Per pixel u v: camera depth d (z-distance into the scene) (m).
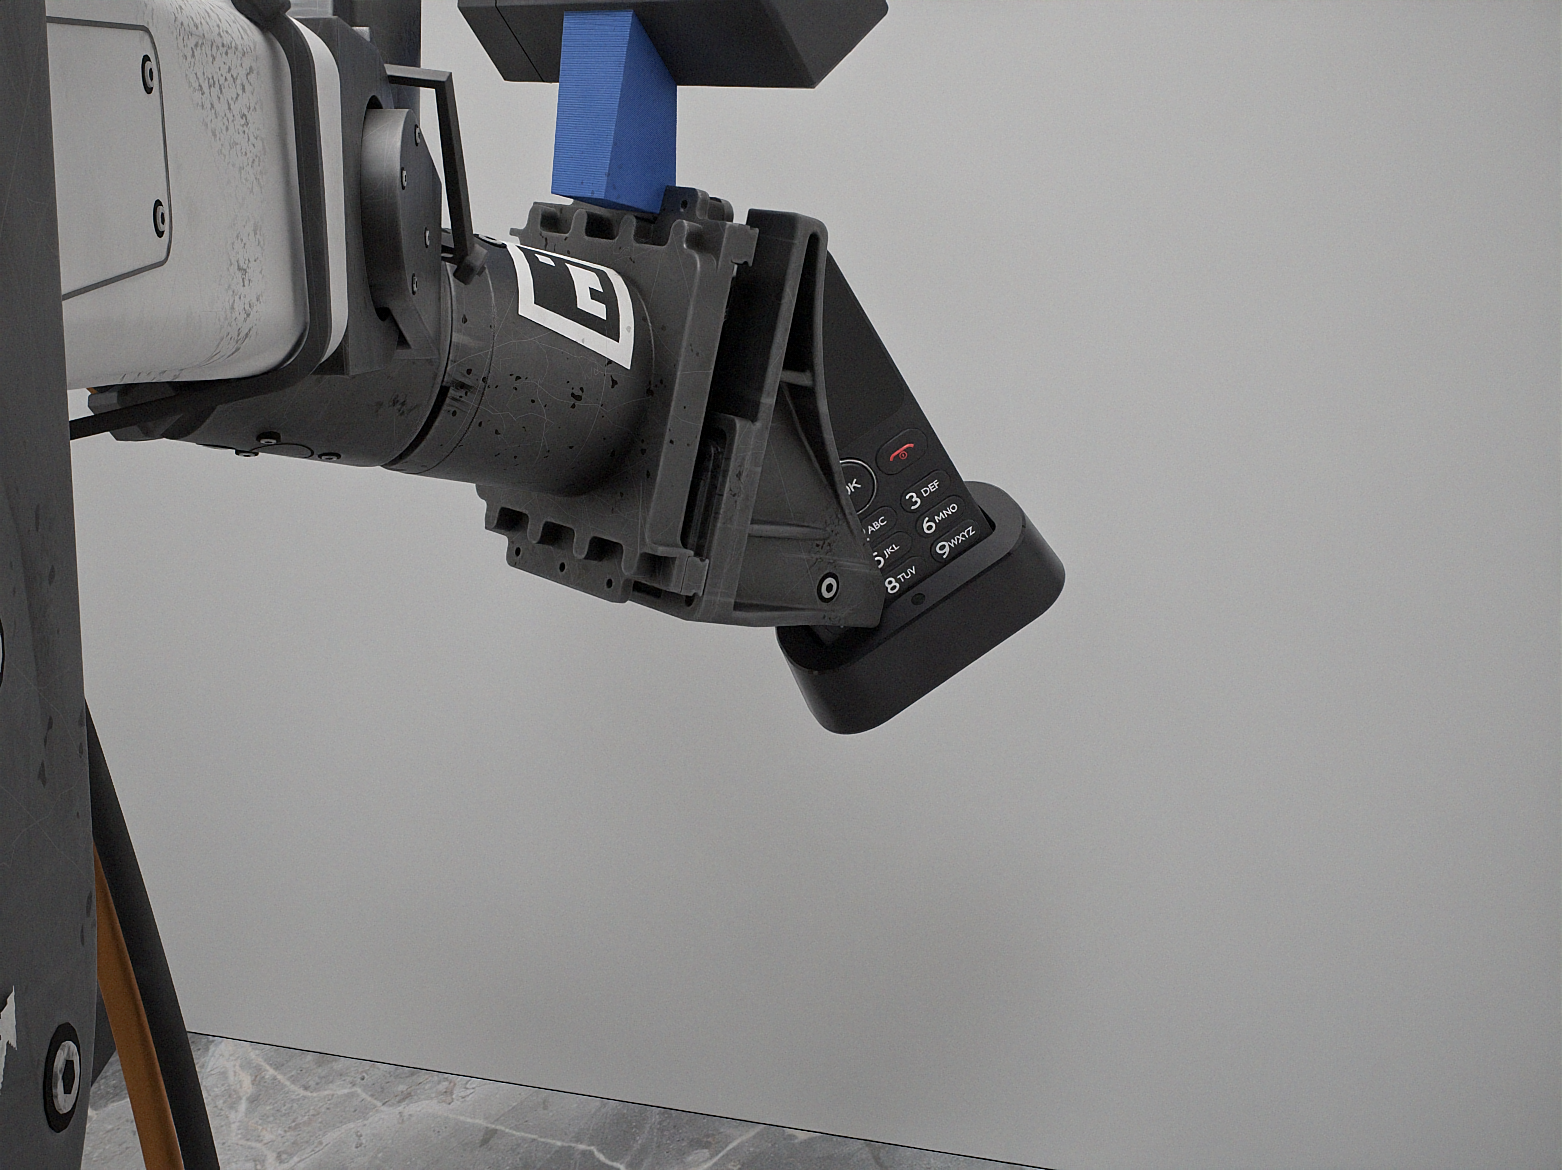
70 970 0.137
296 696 0.769
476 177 0.676
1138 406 0.644
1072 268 0.635
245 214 0.272
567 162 0.463
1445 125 0.591
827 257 0.499
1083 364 0.644
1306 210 0.610
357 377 0.401
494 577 0.728
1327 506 0.640
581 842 0.758
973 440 0.663
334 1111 0.789
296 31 0.279
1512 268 0.600
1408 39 0.586
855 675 0.531
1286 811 0.679
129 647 0.781
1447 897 0.675
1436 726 0.655
